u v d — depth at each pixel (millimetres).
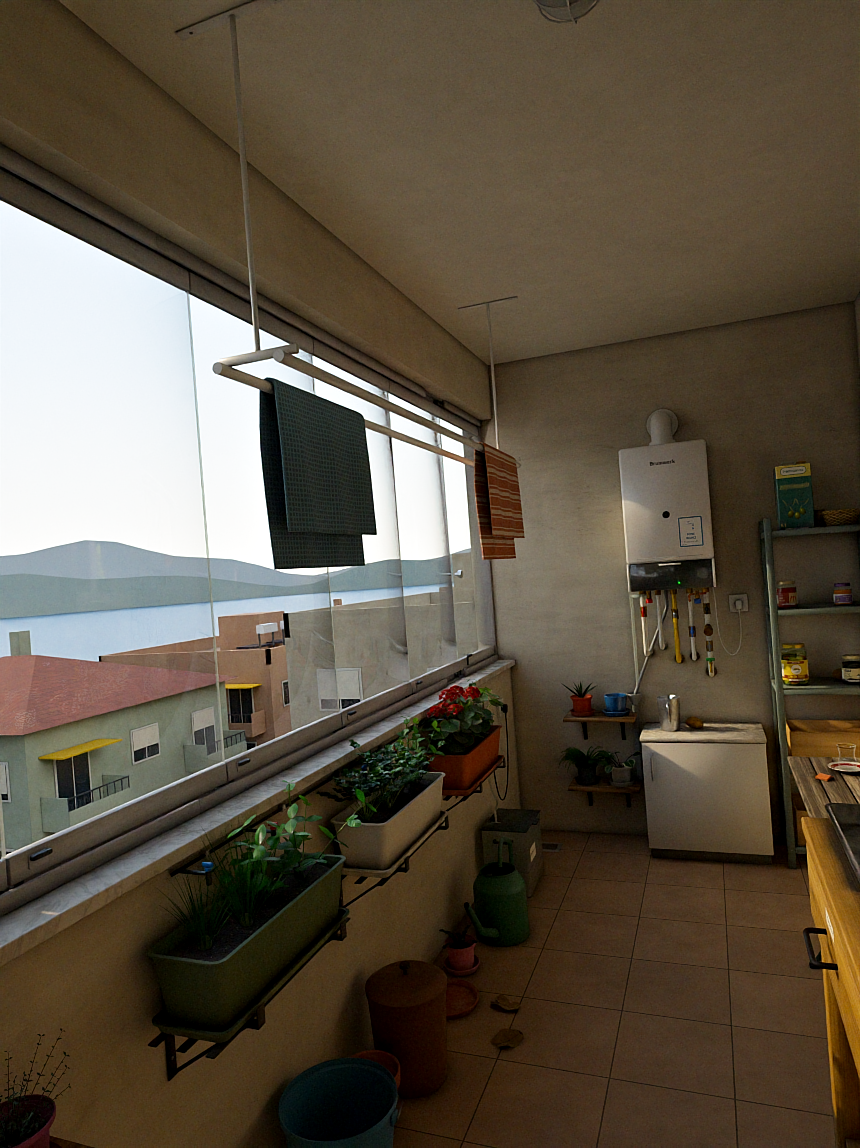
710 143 2058
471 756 2766
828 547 3565
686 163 2154
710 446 3739
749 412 3671
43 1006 1219
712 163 2164
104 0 1407
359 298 2585
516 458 3132
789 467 3410
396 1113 1702
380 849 2034
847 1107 1536
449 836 3050
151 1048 1435
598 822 3995
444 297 3063
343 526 1826
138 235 1656
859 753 3276
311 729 2233
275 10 1463
